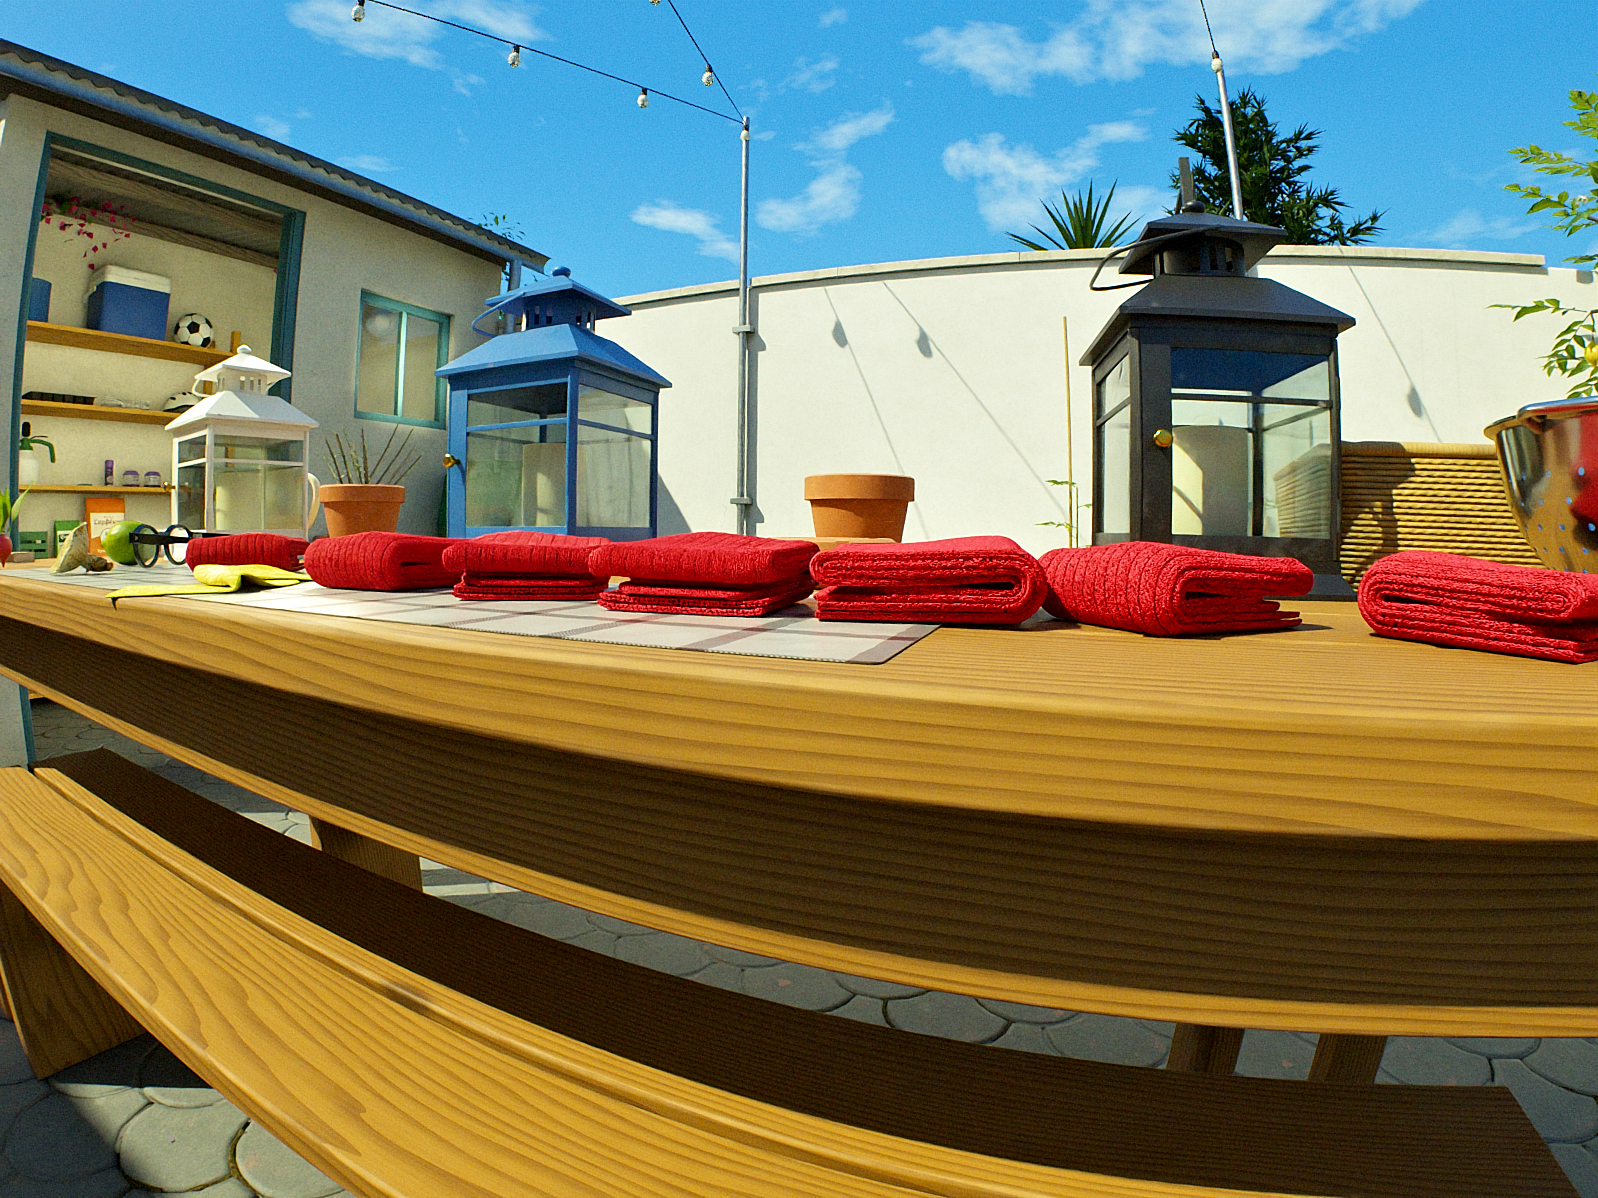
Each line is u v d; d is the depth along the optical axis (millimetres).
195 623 354
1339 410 469
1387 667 214
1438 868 185
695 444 3182
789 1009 514
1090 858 232
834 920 268
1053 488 2629
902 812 257
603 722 245
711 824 287
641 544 393
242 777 424
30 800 740
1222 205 3483
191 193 2706
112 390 3149
